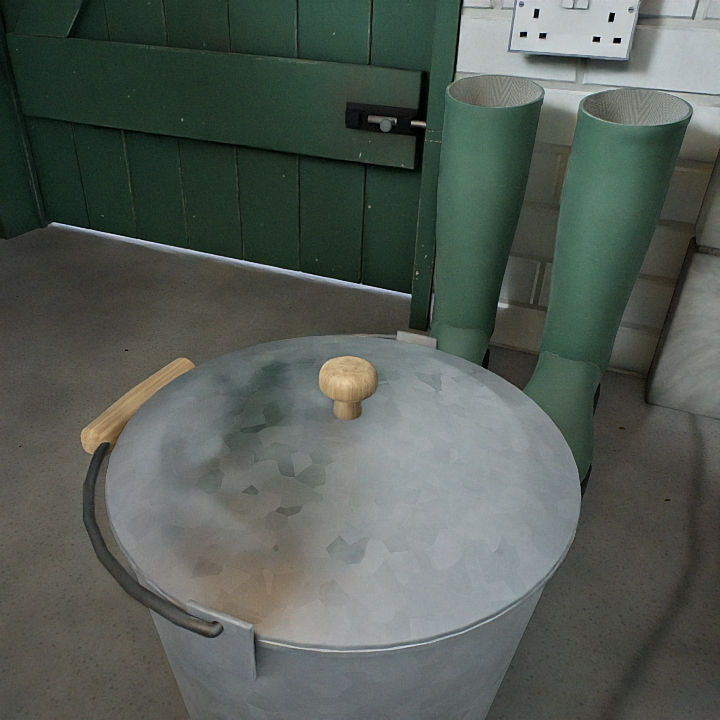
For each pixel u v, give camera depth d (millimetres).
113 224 1302
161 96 1099
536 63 797
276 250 1182
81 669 515
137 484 320
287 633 256
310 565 274
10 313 1029
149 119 1129
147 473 324
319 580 270
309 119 1018
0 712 484
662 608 587
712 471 756
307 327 1026
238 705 307
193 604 258
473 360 793
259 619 260
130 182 1240
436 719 316
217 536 287
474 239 743
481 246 748
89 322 1013
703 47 727
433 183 912
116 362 914
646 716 499
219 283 1158
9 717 481
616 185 637
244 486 309
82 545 624
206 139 1105
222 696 309
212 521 294
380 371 398
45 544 624
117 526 302
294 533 287
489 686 336
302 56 998
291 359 414
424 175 911
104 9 1090
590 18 722
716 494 722
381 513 296
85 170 1265
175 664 337
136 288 1126
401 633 257
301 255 1167
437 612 265
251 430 341
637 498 711
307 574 271
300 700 286
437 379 399
